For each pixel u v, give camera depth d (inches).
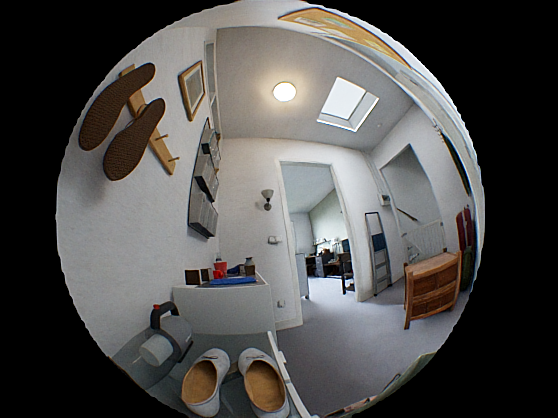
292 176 128.20
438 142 29.79
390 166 107.11
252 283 19.34
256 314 16.10
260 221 63.41
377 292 58.97
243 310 16.05
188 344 8.37
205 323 14.47
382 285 60.68
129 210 9.42
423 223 73.79
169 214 18.69
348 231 70.84
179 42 5.89
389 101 43.79
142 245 11.24
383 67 17.00
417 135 44.99
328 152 85.28
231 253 57.18
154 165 13.83
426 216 70.23
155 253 13.70
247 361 7.15
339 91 60.60
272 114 63.91
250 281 19.96
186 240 24.81
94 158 3.74
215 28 12.18
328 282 127.65
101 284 4.01
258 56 31.32
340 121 74.93
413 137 48.96
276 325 49.09
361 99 57.64
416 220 80.33
